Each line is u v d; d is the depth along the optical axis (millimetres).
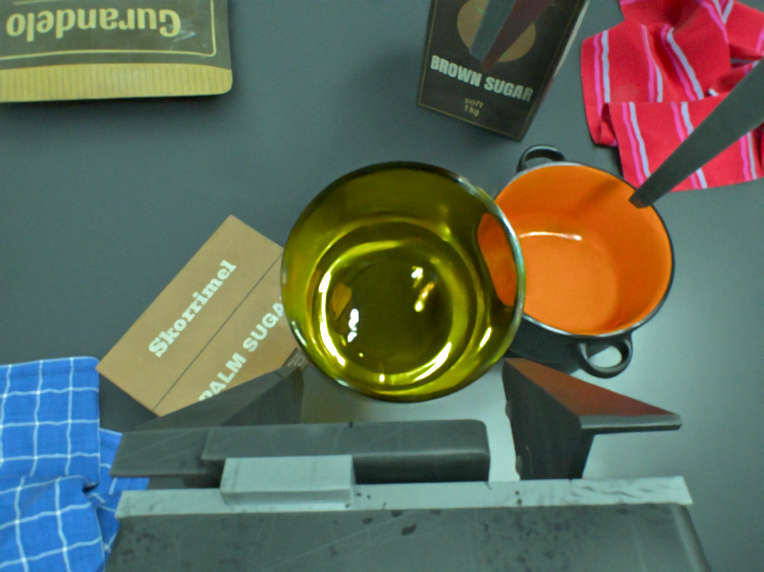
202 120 486
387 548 103
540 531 103
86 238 444
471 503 108
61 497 346
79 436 389
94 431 390
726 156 484
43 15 456
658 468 403
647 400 420
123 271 436
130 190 460
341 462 110
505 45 218
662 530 102
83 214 451
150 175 465
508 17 201
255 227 454
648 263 401
